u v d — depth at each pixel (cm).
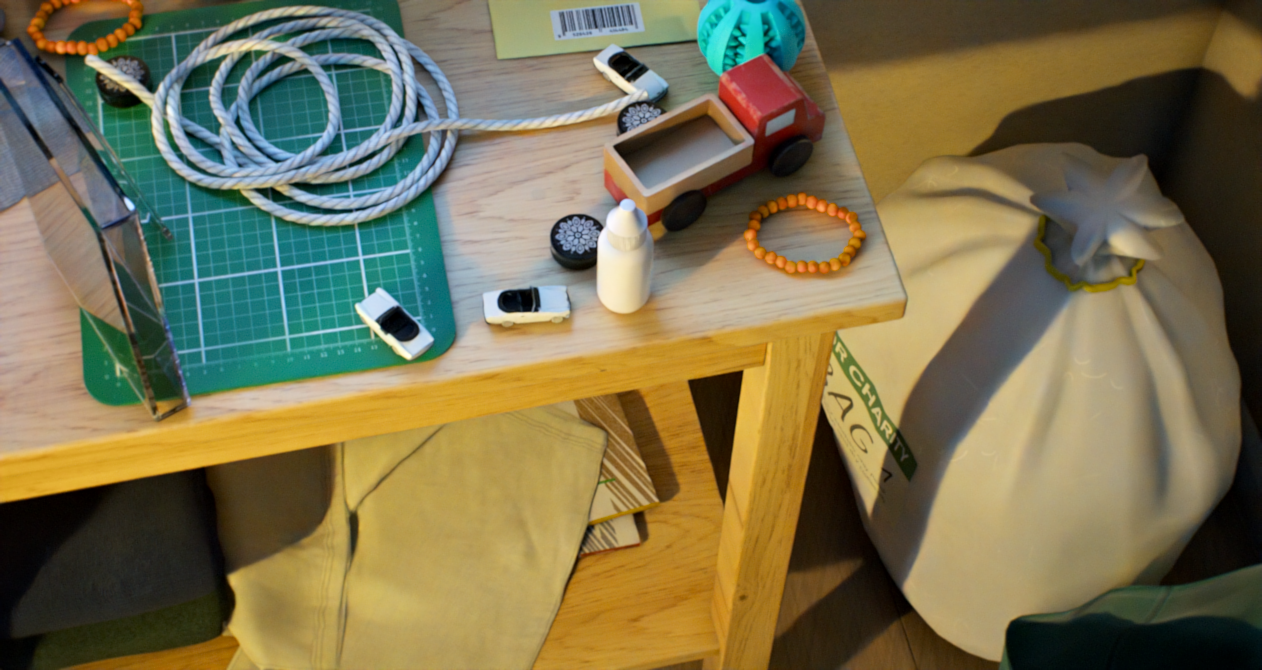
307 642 171.6
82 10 137.4
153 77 134.1
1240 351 201.7
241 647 171.7
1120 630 173.2
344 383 122.0
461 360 123.2
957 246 174.4
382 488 178.5
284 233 127.5
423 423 132.7
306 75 134.6
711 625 174.4
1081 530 171.6
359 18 136.3
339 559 174.7
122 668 170.5
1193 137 203.9
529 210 129.5
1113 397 166.0
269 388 121.6
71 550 161.9
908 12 182.7
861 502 193.5
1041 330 166.7
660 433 184.7
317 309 124.5
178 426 120.1
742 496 152.0
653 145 128.8
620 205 118.5
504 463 180.3
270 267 126.1
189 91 133.5
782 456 146.2
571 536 176.8
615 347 124.1
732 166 127.7
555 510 177.7
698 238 128.7
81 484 129.4
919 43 186.7
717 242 128.6
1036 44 190.8
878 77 189.5
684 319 125.3
